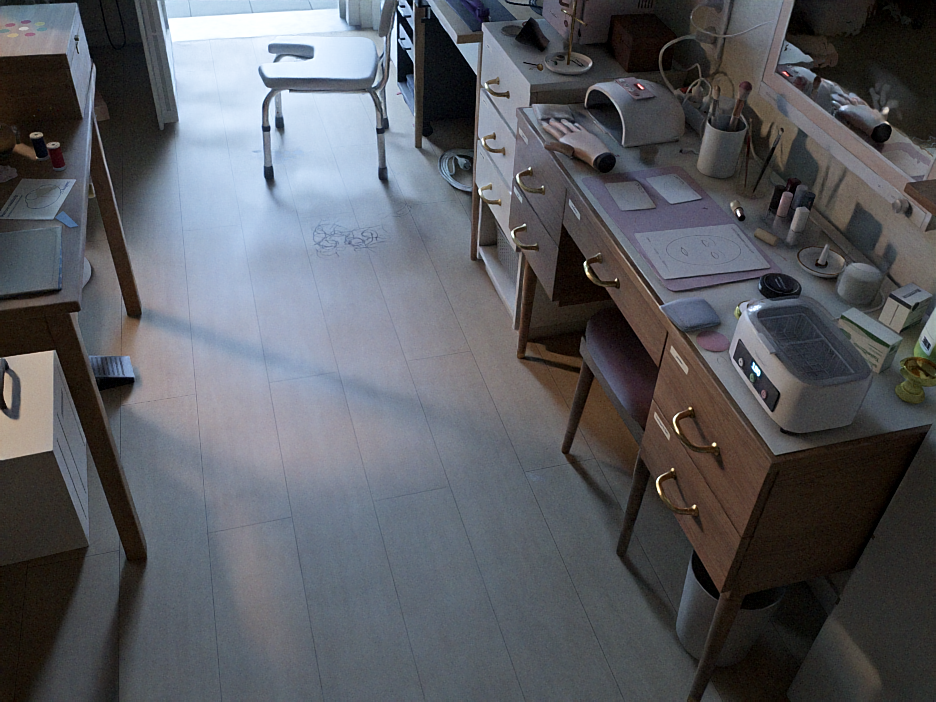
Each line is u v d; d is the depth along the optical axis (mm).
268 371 2462
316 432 2294
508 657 1835
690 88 1991
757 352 1309
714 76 2079
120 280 2532
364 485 2167
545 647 1856
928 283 1531
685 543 2076
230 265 2832
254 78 3890
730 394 1352
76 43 2012
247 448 2242
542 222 2024
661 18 2277
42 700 1722
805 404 1243
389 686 1775
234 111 3643
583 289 2047
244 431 2286
